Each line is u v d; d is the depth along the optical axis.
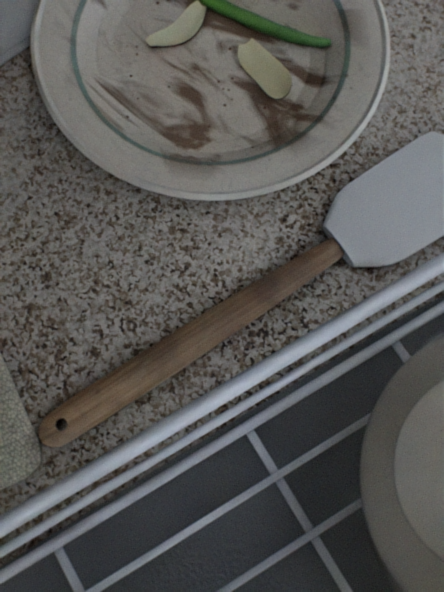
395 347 0.379
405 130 0.445
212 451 0.358
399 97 0.452
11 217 0.424
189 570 0.365
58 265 0.416
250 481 0.378
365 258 0.410
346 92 0.430
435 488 0.273
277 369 0.270
